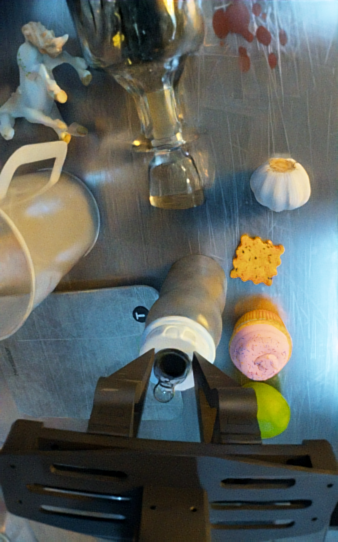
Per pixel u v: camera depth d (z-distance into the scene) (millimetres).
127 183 385
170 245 397
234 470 147
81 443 161
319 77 327
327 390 418
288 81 332
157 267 406
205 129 357
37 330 434
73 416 466
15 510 157
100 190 391
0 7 350
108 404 184
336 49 316
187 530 130
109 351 425
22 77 320
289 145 349
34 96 328
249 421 182
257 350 359
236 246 386
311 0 307
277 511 156
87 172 388
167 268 404
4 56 365
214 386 208
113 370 433
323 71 324
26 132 385
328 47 317
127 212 394
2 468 148
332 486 151
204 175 370
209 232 386
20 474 149
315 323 396
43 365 448
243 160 360
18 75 369
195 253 395
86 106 368
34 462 147
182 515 136
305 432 440
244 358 361
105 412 180
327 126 338
